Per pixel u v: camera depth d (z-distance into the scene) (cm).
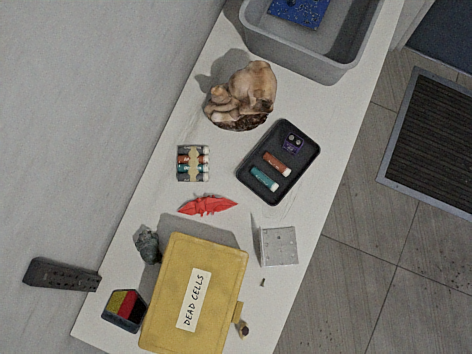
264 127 89.3
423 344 151.0
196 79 91.0
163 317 72.5
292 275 83.8
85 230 68.5
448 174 162.8
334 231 158.3
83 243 69.8
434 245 158.0
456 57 165.7
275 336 81.5
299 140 83.6
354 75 92.1
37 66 39.5
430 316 153.0
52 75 42.6
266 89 75.4
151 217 85.2
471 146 165.3
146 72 67.1
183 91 90.4
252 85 75.2
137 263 83.5
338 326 151.7
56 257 61.2
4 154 39.9
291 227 85.2
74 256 68.1
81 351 93.7
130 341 80.6
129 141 72.2
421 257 157.1
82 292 78.9
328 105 90.6
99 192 68.1
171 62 76.7
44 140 46.0
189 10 74.4
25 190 46.1
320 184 87.3
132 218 85.1
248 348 80.9
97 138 59.3
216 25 93.5
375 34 94.1
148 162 87.4
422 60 172.3
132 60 60.1
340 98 91.0
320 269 155.5
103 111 57.7
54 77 43.1
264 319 82.0
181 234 75.3
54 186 52.4
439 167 163.3
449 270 156.3
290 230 85.4
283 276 83.7
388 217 159.7
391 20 94.9
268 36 80.7
